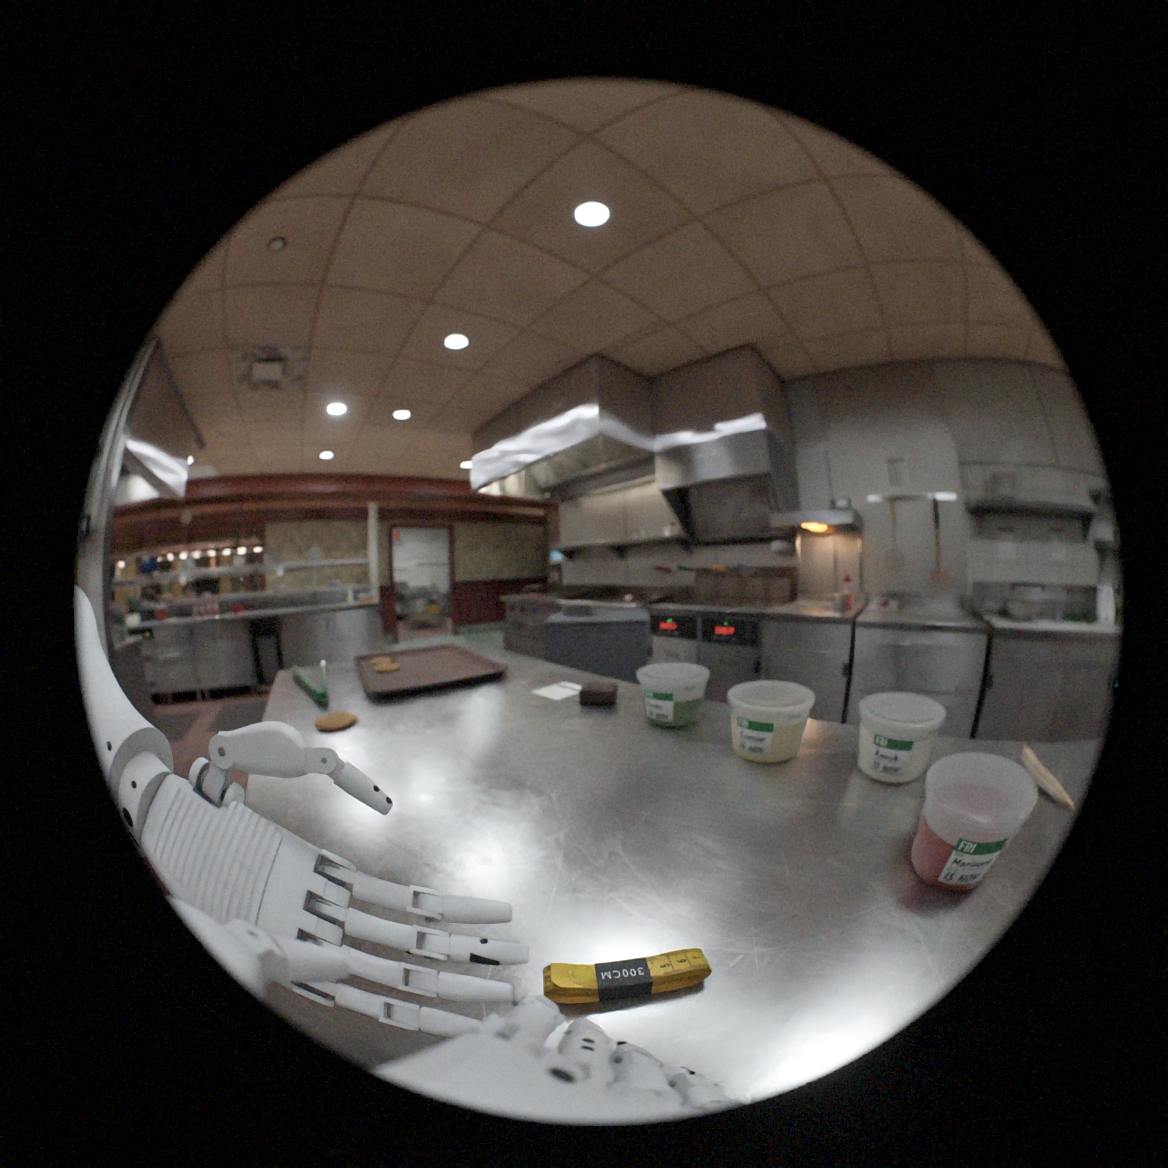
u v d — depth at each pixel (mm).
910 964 78
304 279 824
